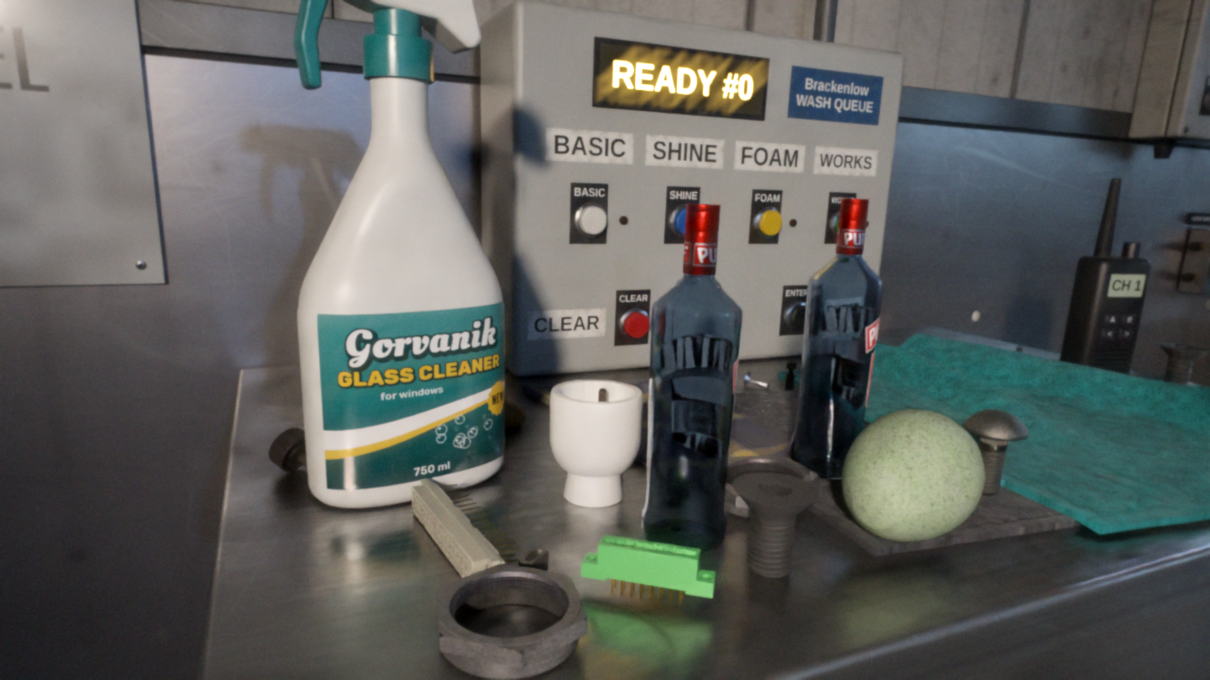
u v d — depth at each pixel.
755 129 0.657
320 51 0.602
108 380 0.595
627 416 0.362
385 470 0.360
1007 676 0.326
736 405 0.552
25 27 0.517
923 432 0.323
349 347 0.341
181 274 0.599
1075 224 1.038
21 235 0.543
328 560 0.315
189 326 0.610
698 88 0.622
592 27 0.576
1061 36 0.943
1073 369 0.594
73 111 0.539
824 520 0.370
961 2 0.864
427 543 0.333
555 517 0.363
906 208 0.902
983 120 0.918
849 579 0.314
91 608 0.628
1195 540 0.361
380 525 0.349
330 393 0.345
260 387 0.573
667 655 0.258
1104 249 0.661
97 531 0.616
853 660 0.262
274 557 0.316
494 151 0.622
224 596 0.285
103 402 0.597
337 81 0.613
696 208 0.306
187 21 0.560
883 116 0.712
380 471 0.359
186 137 0.579
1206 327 1.234
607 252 0.625
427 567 0.312
